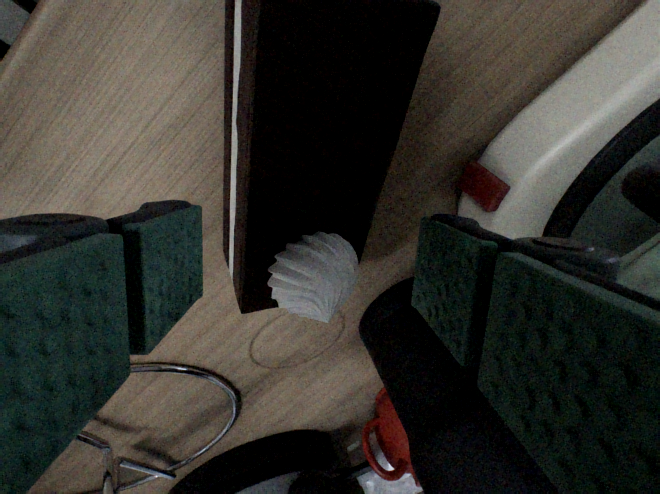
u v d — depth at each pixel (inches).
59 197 5.74
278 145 4.63
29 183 5.45
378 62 4.38
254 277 6.00
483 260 2.71
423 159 7.91
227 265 7.19
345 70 4.31
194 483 13.56
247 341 9.91
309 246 5.52
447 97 7.09
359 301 10.57
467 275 2.85
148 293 2.74
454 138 7.83
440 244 3.41
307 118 4.53
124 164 5.76
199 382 10.36
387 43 4.27
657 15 6.62
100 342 2.10
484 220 8.05
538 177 7.11
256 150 4.56
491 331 2.47
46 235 2.16
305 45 3.97
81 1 4.36
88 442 9.38
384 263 9.82
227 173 6.09
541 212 7.90
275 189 5.04
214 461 13.73
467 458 7.53
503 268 2.36
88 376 2.05
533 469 6.98
